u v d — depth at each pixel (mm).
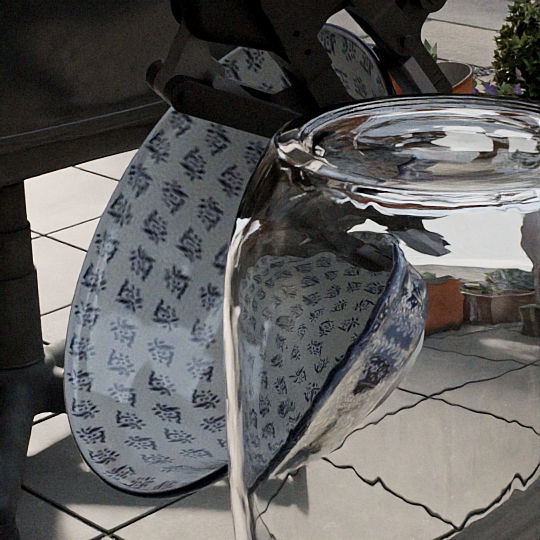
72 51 1676
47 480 2012
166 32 1751
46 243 2837
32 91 1654
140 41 1732
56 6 1645
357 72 648
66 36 1665
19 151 1717
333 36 656
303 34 564
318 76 580
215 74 564
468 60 4055
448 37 4301
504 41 3413
